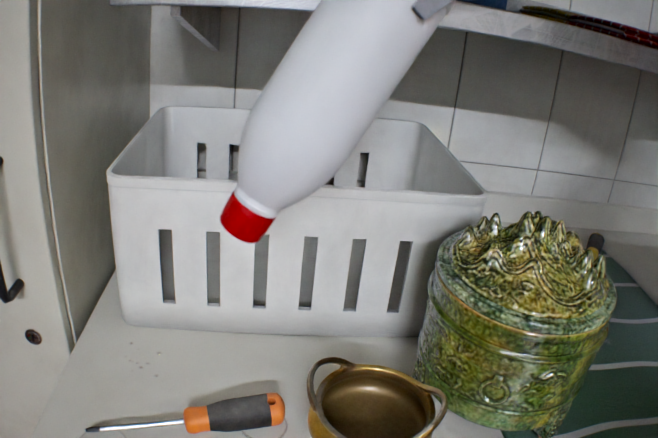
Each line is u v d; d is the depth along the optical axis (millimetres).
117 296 672
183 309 612
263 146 298
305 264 787
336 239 585
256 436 488
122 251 572
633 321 719
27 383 606
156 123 757
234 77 891
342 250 592
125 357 567
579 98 925
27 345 577
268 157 298
